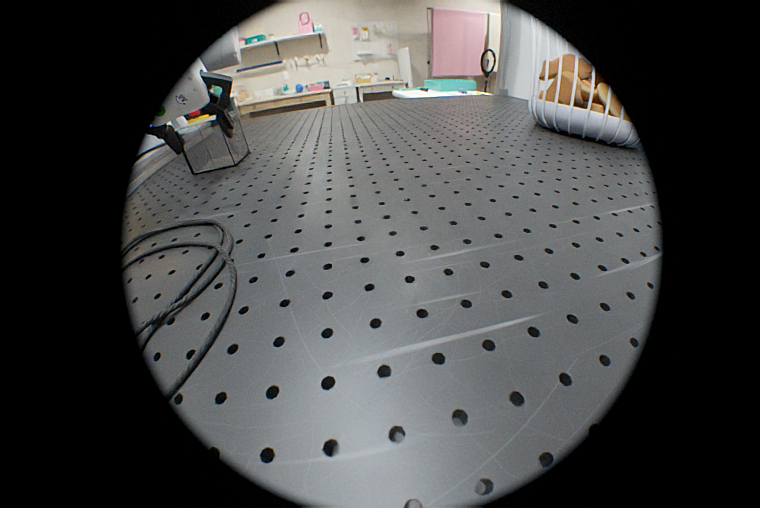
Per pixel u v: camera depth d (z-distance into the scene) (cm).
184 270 16.2
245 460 7.3
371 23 325.6
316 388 9.6
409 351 10.8
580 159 29.7
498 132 41.4
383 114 62.1
